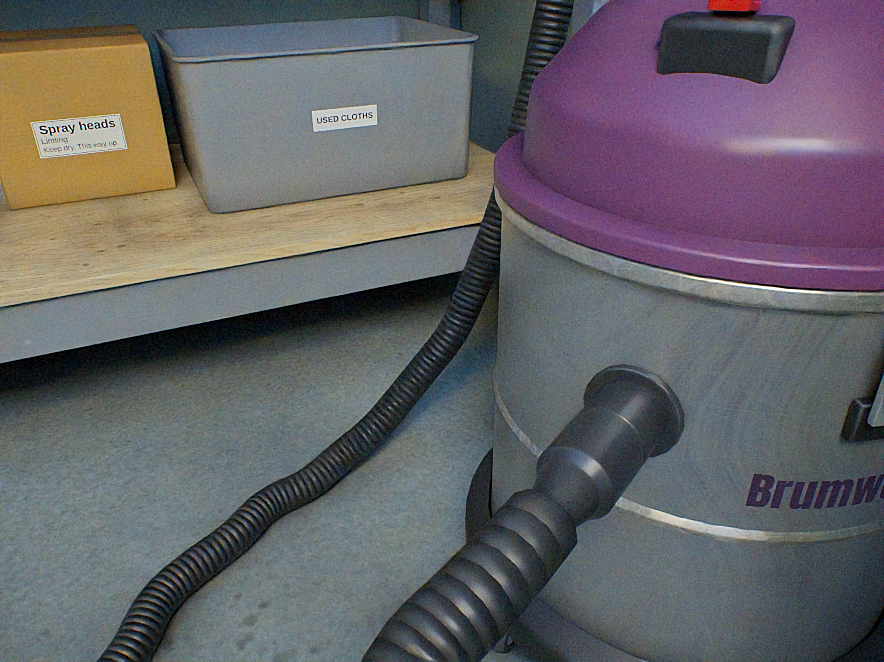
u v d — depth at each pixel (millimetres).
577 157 404
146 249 852
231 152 917
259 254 852
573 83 414
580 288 413
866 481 409
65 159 974
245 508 764
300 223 922
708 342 377
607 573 486
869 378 371
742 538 427
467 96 1017
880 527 433
